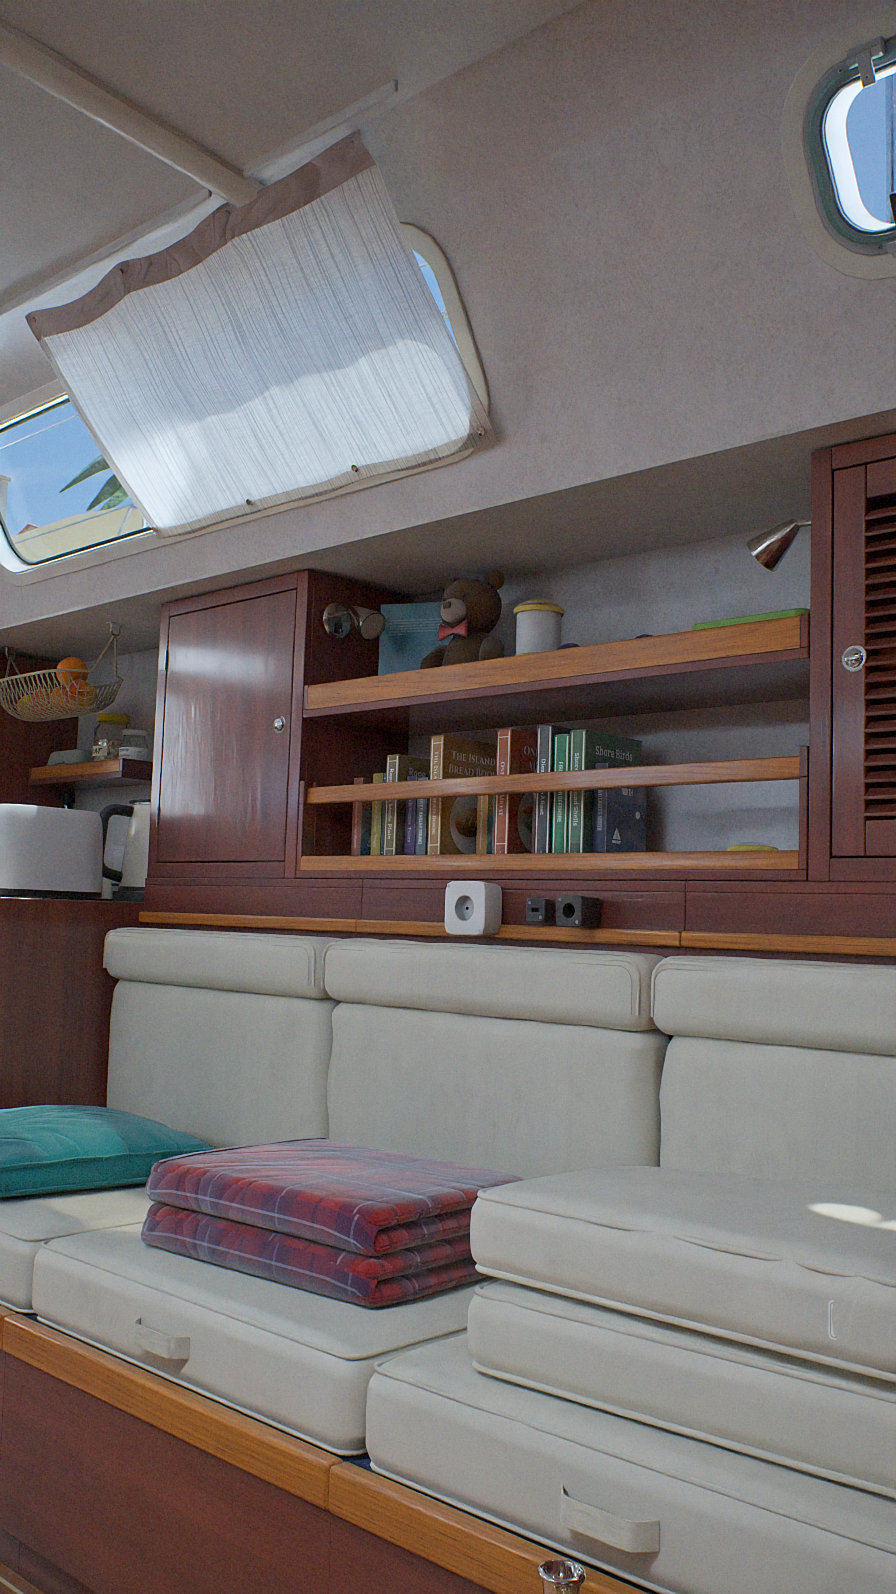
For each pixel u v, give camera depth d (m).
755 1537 1.015
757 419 1.709
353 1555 1.274
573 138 1.697
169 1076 2.408
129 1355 1.595
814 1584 0.978
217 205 1.993
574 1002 1.789
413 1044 2.002
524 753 2.168
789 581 2.056
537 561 2.332
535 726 2.380
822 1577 0.975
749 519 2.049
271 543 2.374
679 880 1.825
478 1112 1.900
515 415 1.936
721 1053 1.650
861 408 1.620
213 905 2.514
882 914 1.610
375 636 2.400
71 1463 1.610
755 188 1.584
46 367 2.532
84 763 3.139
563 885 1.948
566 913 1.885
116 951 2.545
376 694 2.263
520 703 2.151
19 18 1.619
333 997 2.138
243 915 2.435
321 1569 1.302
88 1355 1.595
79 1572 1.580
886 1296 1.006
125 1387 1.534
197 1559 1.432
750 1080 1.613
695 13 1.506
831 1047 1.551
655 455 1.823
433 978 1.967
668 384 1.765
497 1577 1.143
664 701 2.085
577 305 1.798
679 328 1.721
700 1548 1.045
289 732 2.413
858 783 1.650
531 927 1.967
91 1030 2.575
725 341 1.690
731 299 1.662
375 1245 1.479
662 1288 1.139
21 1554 1.732
